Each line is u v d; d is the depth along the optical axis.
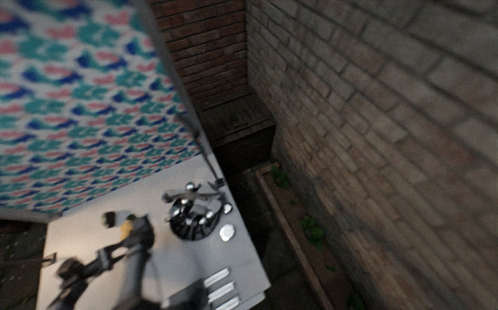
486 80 0.362
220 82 1.651
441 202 0.533
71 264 0.665
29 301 1.527
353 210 0.967
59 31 0.460
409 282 0.778
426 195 0.567
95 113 0.677
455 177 0.476
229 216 1.013
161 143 0.978
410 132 0.543
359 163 0.785
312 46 0.778
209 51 1.374
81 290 0.662
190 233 0.969
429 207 0.572
